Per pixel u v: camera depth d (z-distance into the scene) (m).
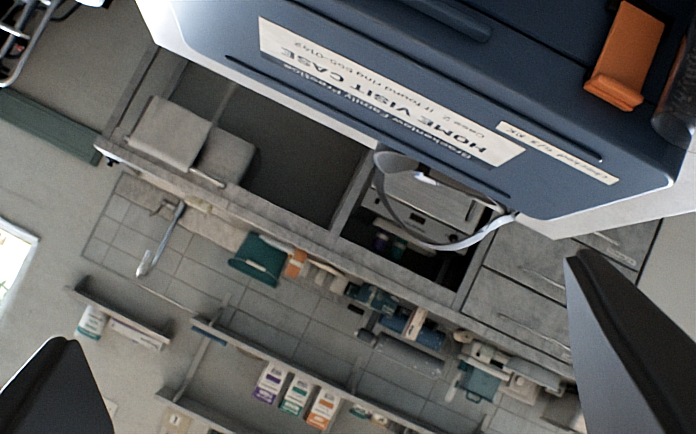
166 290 3.234
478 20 0.412
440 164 0.645
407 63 0.457
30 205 3.212
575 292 0.062
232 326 3.242
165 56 3.325
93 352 3.178
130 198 3.234
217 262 3.262
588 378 0.062
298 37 0.510
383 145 0.928
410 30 0.424
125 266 3.226
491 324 2.745
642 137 0.431
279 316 3.264
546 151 0.496
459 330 2.806
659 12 0.431
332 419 3.223
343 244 2.728
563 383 3.013
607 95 0.418
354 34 0.452
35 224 3.206
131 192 3.237
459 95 0.476
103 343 3.185
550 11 0.433
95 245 3.222
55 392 0.064
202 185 2.704
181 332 3.220
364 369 3.274
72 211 3.226
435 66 0.448
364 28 0.443
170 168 2.700
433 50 0.428
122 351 3.190
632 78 0.420
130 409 3.169
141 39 3.323
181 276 3.243
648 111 0.433
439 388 3.294
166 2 1.009
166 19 1.089
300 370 2.994
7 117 3.218
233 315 3.249
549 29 0.432
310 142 3.345
